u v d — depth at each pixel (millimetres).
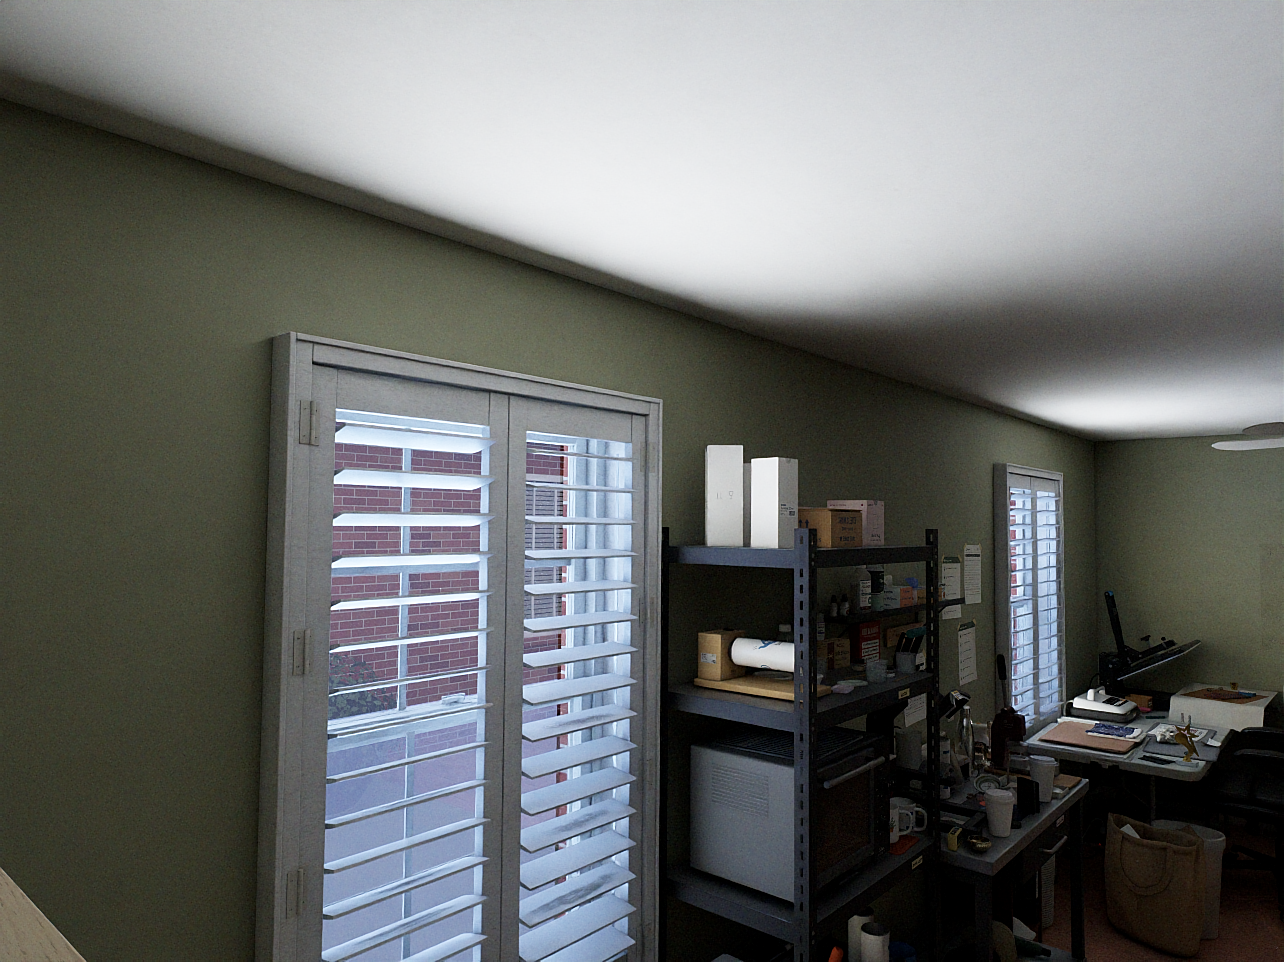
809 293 2184
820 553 1991
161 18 1012
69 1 980
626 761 2108
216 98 1202
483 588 1787
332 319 1583
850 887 2132
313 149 1364
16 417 1211
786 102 1200
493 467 1800
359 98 1199
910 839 2444
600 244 1816
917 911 3478
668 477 2323
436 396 1699
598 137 1314
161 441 1355
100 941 1274
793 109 1220
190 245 1395
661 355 2313
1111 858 3855
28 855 1209
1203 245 1790
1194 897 3585
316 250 1562
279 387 1469
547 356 1993
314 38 1051
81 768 1261
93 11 999
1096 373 3277
